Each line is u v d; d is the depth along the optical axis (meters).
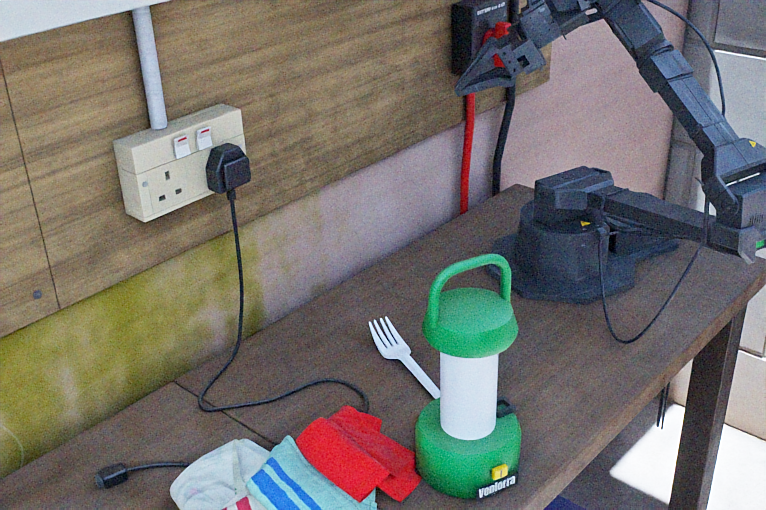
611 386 1.071
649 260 1.328
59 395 1.022
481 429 0.906
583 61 1.679
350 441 0.939
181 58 0.989
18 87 0.859
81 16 0.790
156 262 1.050
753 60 1.889
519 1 1.439
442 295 0.885
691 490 1.502
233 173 1.011
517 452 0.922
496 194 1.559
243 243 1.166
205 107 1.034
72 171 0.931
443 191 1.468
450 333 0.838
